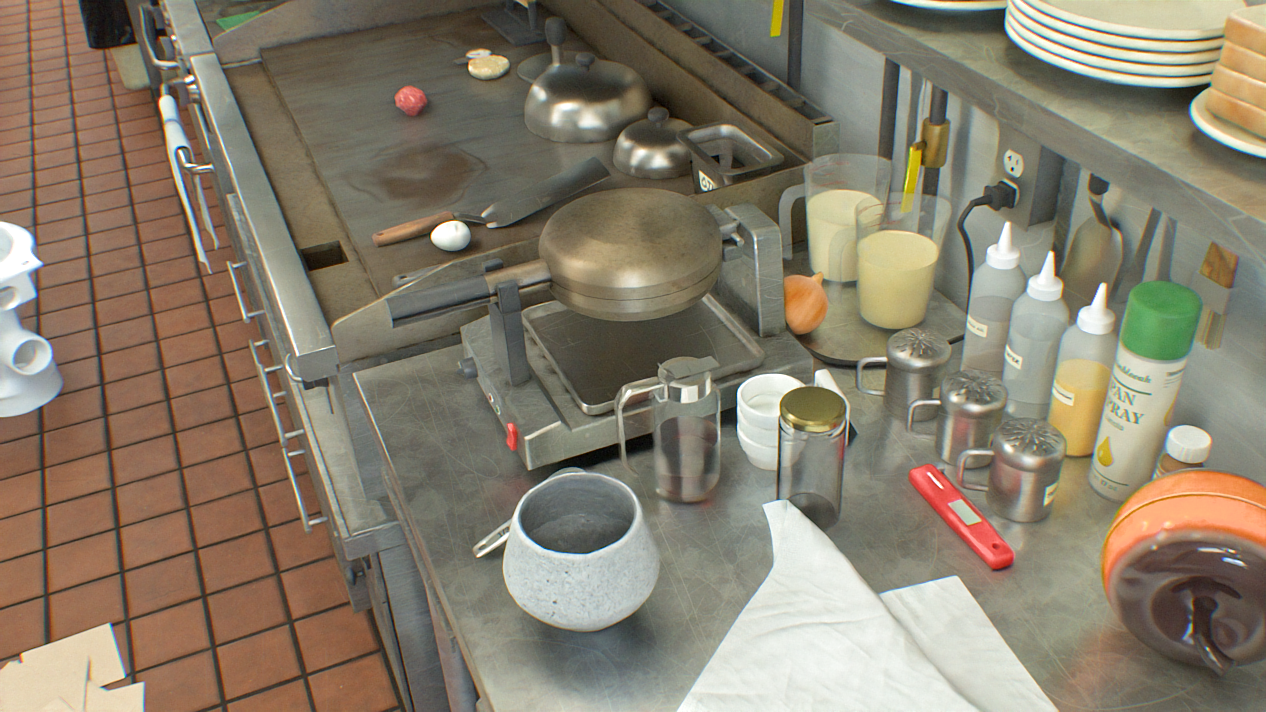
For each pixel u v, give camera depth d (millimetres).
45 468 2842
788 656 1090
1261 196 902
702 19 2237
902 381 1343
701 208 1369
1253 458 1269
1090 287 1399
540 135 2057
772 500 1271
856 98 1810
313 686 2256
